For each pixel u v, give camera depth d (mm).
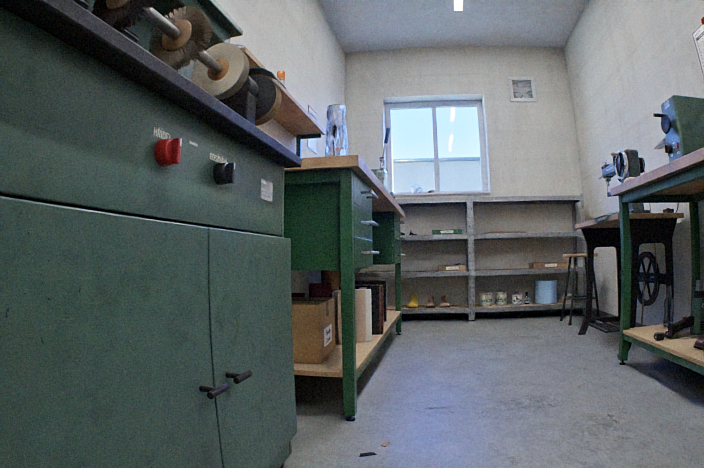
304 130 2610
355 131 4274
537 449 1068
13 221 302
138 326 492
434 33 3911
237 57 985
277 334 981
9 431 261
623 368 1757
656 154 2275
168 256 572
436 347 2647
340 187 1454
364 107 4275
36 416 300
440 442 1195
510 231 3732
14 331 293
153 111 558
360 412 1495
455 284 4028
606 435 1074
